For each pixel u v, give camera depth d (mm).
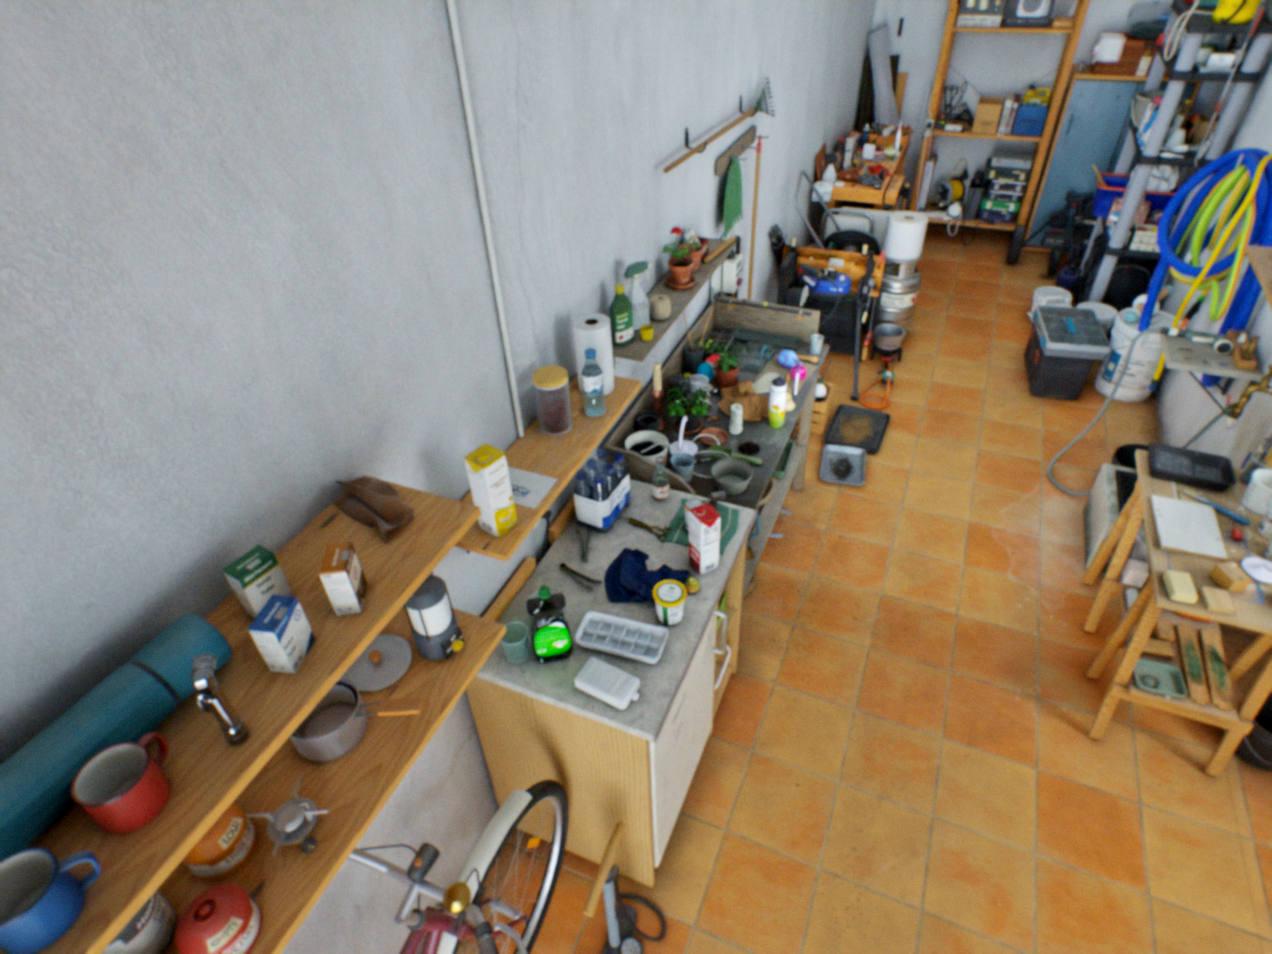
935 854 2554
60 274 990
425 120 1555
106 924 925
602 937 2391
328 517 1492
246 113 1183
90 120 984
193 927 1172
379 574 1365
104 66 987
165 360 1145
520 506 1953
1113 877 2484
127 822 997
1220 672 2713
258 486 1362
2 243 925
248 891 1293
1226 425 3466
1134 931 2362
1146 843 2565
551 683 2069
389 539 1436
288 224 1297
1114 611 3335
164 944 1222
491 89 1736
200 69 1102
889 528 3790
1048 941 2347
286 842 1307
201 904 1196
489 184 1809
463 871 1759
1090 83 5555
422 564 1381
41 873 949
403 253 1580
